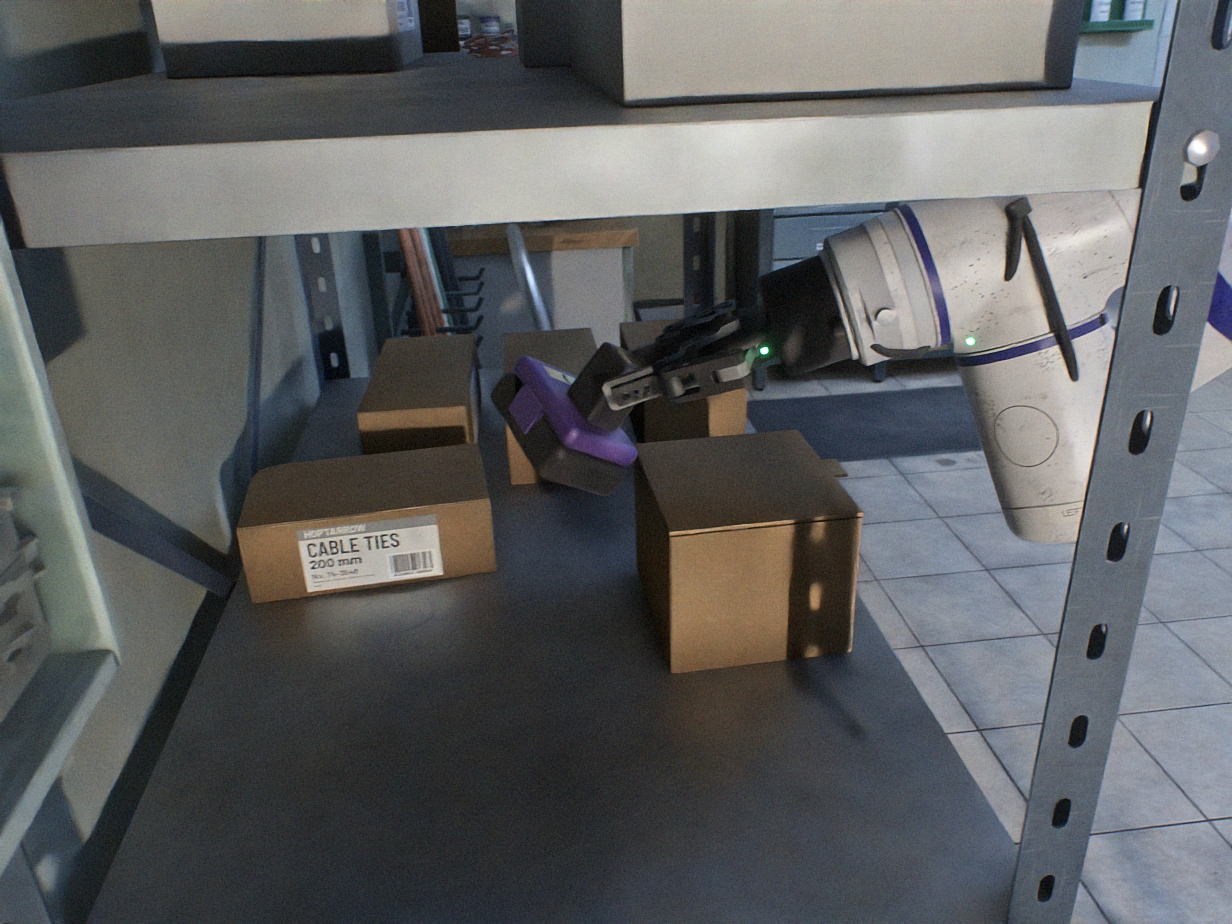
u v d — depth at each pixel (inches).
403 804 23.67
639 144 12.93
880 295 25.30
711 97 14.88
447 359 43.25
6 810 9.47
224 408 36.86
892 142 13.32
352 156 12.57
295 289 50.54
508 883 21.44
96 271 26.43
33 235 12.50
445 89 19.42
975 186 13.71
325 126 13.70
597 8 17.13
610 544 34.77
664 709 26.56
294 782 24.46
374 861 22.11
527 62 25.49
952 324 25.72
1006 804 73.45
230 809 23.69
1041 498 26.04
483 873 21.71
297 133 13.00
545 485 39.22
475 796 23.84
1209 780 75.05
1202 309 14.74
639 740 25.47
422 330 74.40
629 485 38.99
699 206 13.36
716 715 26.27
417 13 32.56
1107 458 15.64
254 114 15.72
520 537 35.43
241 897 21.31
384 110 15.66
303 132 13.09
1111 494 15.93
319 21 25.71
